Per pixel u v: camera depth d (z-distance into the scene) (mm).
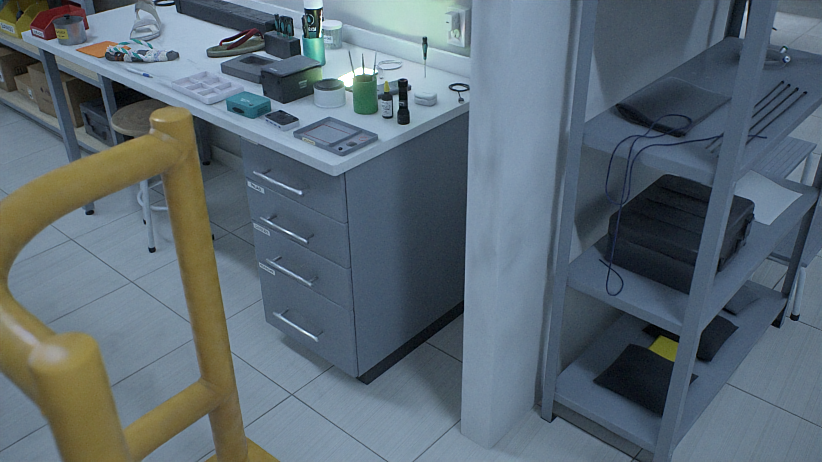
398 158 2101
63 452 945
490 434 2133
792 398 2314
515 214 1806
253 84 2381
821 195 2332
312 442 2197
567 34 1702
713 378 2220
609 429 2096
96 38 2796
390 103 2120
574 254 2141
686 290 1892
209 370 1803
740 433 2199
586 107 1891
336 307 2215
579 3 1695
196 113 2245
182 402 1781
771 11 1386
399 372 2440
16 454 2174
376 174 2054
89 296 2808
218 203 3373
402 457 2146
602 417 2099
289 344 2564
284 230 2155
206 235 1634
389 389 2375
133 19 2990
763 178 2356
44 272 2942
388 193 2121
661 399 2090
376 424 2253
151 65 2542
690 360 1817
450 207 2379
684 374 1843
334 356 2337
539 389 2288
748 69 1449
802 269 2538
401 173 2134
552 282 2095
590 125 1796
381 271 2222
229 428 1908
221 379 1824
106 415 942
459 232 2469
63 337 926
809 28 5327
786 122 1794
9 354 962
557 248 2044
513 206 1786
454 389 2371
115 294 2815
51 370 877
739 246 1988
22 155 3812
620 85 1993
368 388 2380
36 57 3634
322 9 2656
